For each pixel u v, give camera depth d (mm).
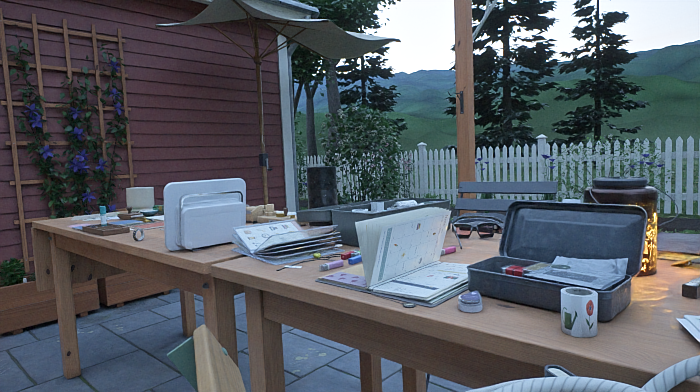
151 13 3436
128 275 3103
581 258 703
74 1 3050
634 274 631
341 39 3948
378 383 1598
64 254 2021
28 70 2864
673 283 715
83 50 3095
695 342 501
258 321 976
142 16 3392
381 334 751
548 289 611
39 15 2898
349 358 2133
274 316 948
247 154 4126
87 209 3094
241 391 333
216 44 3865
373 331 762
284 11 4144
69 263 2037
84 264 2191
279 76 4375
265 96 4269
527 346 524
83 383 2001
